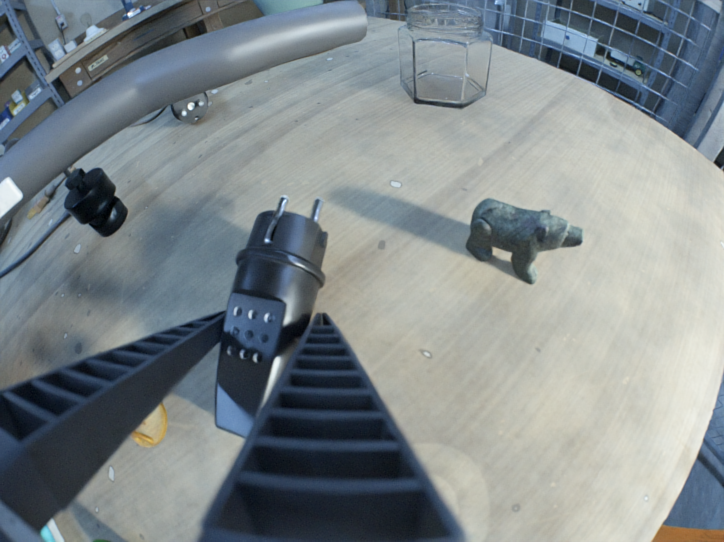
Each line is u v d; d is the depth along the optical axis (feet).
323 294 0.495
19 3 1.635
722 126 0.732
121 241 0.634
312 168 0.669
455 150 0.655
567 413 0.344
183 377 0.291
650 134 0.667
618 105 0.760
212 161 0.748
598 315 0.413
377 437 0.183
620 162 0.601
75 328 0.507
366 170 0.644
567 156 0.621
